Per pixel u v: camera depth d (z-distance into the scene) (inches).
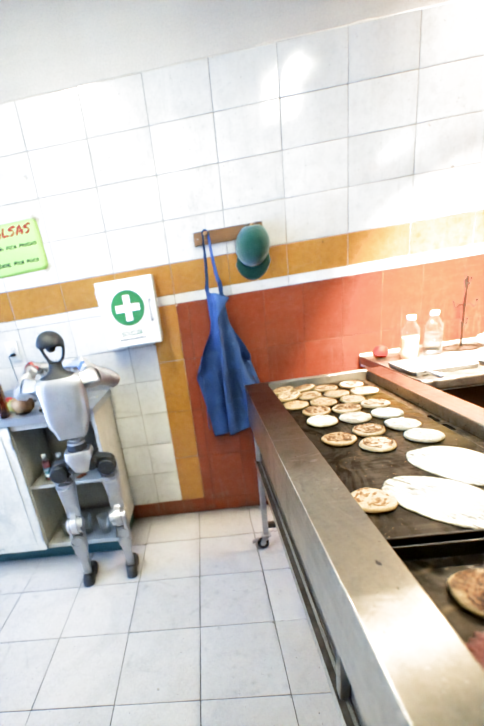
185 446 95.77
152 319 79.17
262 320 84.04
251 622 66.39
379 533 27.26
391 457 40.23
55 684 61.18
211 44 67.91
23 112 72.60
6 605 80.00
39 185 76.82
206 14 66.50
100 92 70.93
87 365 72.38
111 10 66.93
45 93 71.43
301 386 67.69
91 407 76.49
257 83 69.31
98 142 73.73
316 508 31.33
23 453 83.83
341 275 80.02
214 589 75.00
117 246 80.14
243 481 98.51
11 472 82.36
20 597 81.63
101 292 78.96
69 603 77.67
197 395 90.86
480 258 77.62
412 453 39.94
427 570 25.19
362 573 24.00
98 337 87.10
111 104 71.50
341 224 76.68
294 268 80.00
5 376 91.49
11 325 87.08
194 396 90.98
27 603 79.58
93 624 71.53
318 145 72.18
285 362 87.07
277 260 79.59
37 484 85.66
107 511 99.95
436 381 61.47
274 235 77.96
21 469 82.28
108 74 70.15
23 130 73.63
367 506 32.01
